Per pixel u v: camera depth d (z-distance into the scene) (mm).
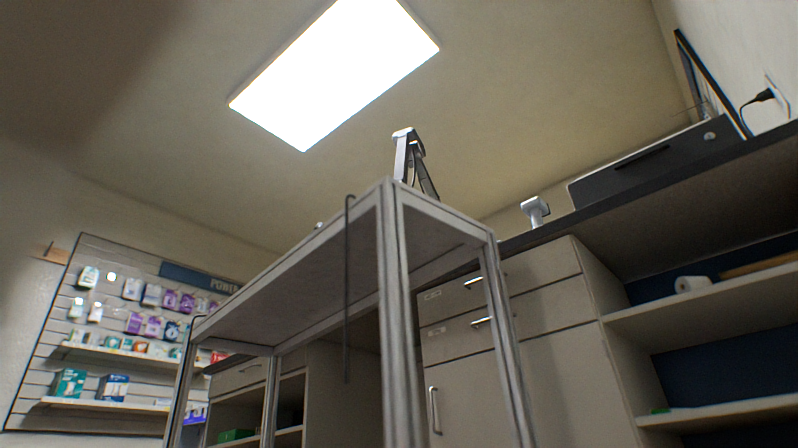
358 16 2177
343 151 3089
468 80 2635
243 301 1282
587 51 2520
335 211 3721
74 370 2515
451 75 2594
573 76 2668
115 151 2925
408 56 2397
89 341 2656
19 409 2364
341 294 1381
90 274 2840
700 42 1671
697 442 1239
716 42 1453
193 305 3322
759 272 907
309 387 1681
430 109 2812
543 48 2480
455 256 1160
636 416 975
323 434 1646
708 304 1011
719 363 1275
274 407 1667
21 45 161
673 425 985
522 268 1242
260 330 1607
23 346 2495
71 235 2913
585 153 3306
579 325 1091
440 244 1150
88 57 167
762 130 1430
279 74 2435
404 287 787
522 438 854
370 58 2390
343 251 1144
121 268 2909
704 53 1695
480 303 1289
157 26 158
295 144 2917
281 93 2548
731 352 1266
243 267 3893
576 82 2710
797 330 1191
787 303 1048
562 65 2592
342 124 2790
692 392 1290
